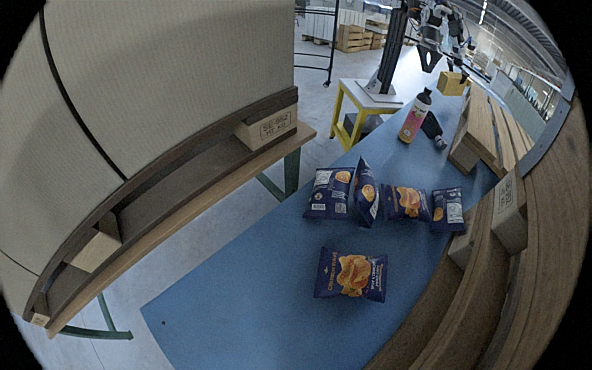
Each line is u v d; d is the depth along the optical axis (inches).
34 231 3.88
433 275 12.26
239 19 8.25
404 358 8.27
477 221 10.51
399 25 21.19
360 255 12.92
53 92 2.94
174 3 5.16
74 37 2.27
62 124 4.34
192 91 9.84
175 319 10.94
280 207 16.82
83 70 3.93
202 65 9.09
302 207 16.81
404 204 14.76
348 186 15.59
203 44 8.14
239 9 7.70
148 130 9.23
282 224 15.92
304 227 15.75
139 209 14.00
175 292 12.25
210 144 19.54
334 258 12.72
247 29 9.11
